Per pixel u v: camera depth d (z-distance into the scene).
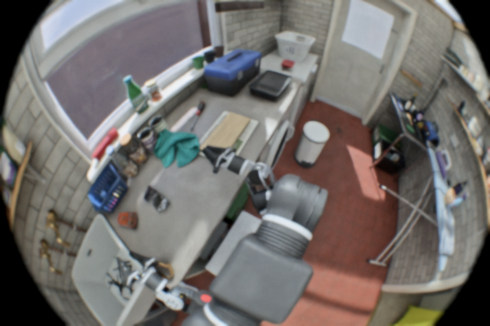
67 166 0.330
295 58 1.362
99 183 0.485
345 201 1.423
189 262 0.418
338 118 2.150
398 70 1.165
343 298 0.837
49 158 0.228
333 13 1.144
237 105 0.856
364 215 1.312
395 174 1.569
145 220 0.489
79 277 0.269
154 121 0.672
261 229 0.240
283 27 1.633
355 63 1.682
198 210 0.528
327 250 1.155
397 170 1.436
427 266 0.392
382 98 1.593
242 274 0.160
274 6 1.253
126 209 0.505
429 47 0.575
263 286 0.150
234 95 0.902
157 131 0.655
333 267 1.050
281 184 0.265
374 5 0.835
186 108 0.853
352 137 1.934
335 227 1.276
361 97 2.029
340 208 1.384
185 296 0.283
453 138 0.527
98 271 0.437
